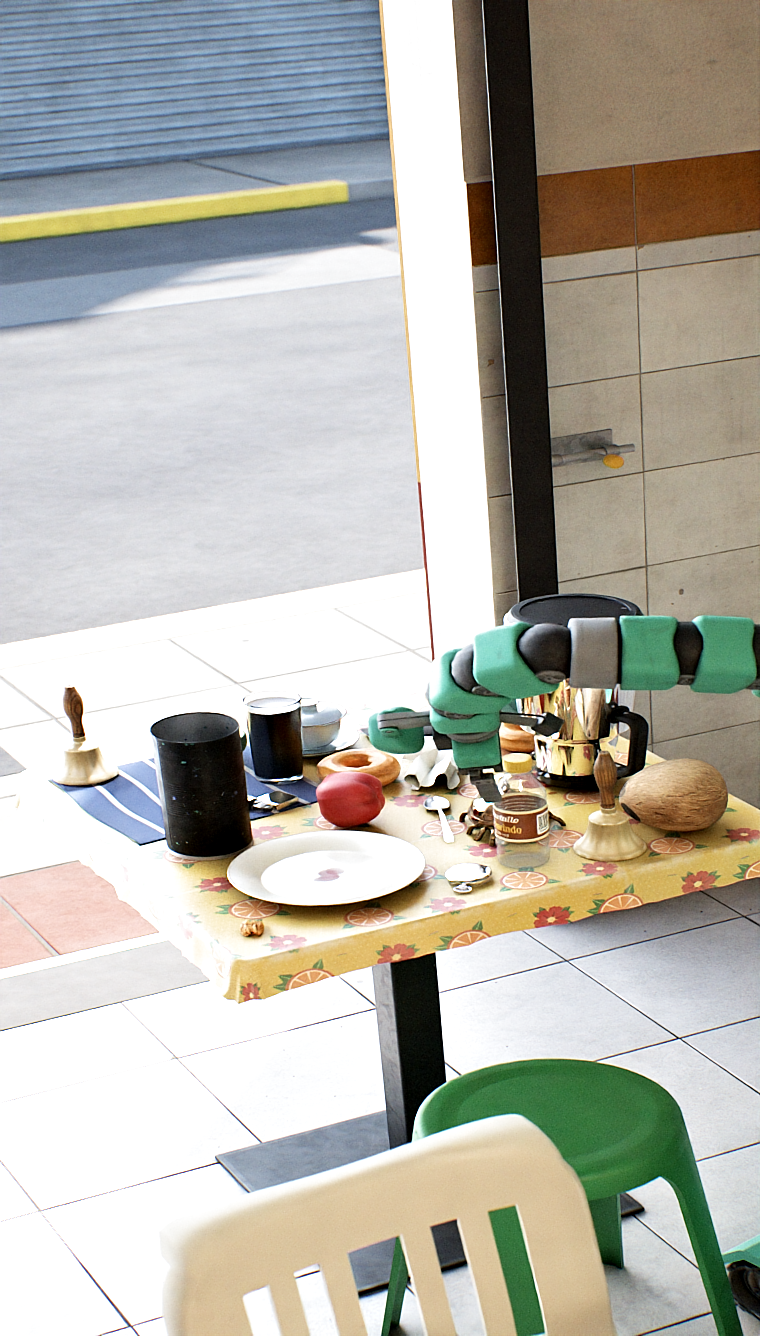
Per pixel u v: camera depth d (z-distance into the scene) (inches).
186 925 111.73
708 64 148.32
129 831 121.51
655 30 145.87
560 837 118.50
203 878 115.91
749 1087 144.35
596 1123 112.53
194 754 114.81
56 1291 127.69
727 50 148.47
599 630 101.55
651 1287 125.54
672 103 148.39
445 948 111.43
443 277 150.44
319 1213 86.41
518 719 108.55
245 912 112.16
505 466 153.70
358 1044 151.40
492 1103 114.67
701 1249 113.36
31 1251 131.34
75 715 126.69
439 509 160.49
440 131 145.32
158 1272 128.90
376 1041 151.66
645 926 165.11
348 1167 87.77
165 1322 84.38
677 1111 113.13
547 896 113.03
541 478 151.57
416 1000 128.57
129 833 121.27
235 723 117.05
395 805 123.19
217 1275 83.87
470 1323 123.33
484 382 150.56
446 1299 89.26
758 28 148.75
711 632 101.61
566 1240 90.17
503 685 102.83
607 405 155.03
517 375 147.79
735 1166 136.09
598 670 101.36
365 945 109.71
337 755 126.69
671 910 167.26
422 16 143.10
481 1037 151.50
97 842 120.60
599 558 159.67
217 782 115.84
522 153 141.78
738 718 170.26
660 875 115.39
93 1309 126.01
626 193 149.28
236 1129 142.40
